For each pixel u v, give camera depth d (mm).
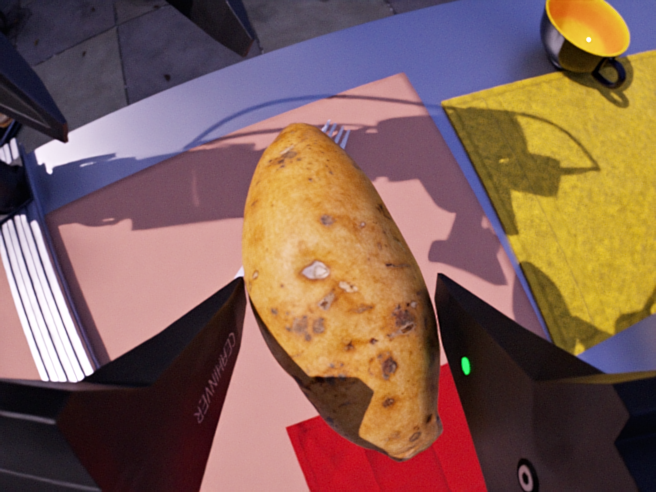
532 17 481
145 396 70
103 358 374
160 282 395
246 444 348
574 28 447
